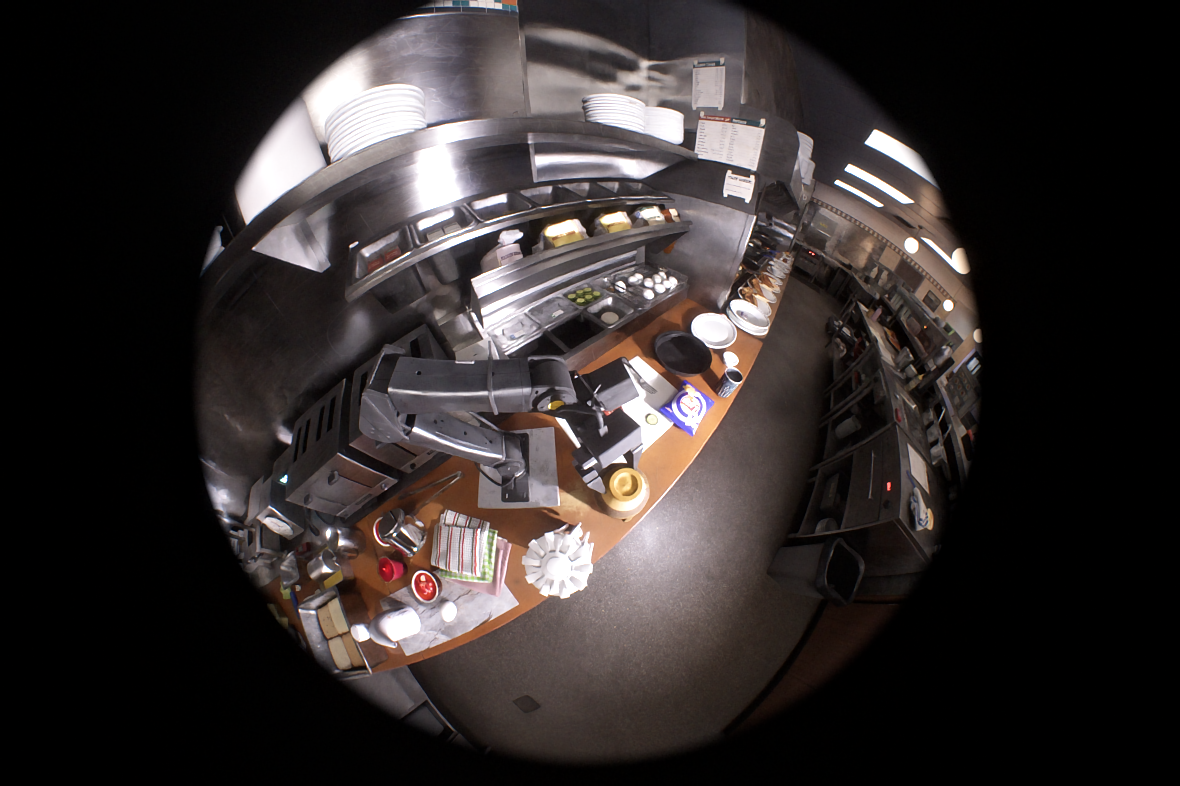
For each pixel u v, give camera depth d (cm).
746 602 62.8
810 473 107.7
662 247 92.6
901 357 61.1
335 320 37.3
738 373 59.2
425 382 19.7
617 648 57.3
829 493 76.3
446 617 22.7
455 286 62.8
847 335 189.7
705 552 90.9
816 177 213.8
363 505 37.2
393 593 24.6
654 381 69.6
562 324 83.4
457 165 38.4
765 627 46.3
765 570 73.3
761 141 35.1
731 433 141.3
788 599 53.7
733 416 150.5
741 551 86.2
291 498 17.2
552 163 54.9
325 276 29.4
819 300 300.0
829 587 29.1
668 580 83.2
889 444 41.3
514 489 46.3
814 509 78.1
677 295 93.8
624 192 69.9
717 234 72.0
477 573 32.0
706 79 28.5
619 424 25.9
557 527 42.7
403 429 22.0
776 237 205.9
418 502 43.6
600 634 64.2
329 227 23.9
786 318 243.1
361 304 42.0
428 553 34.9
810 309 268.8
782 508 97.4
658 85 40.9
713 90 30.9
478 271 65.5
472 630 23.5
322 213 20.3
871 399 85.7
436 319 64.4
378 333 50.7
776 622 45.7
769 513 97.7
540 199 57.5
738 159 46.2
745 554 84.2
